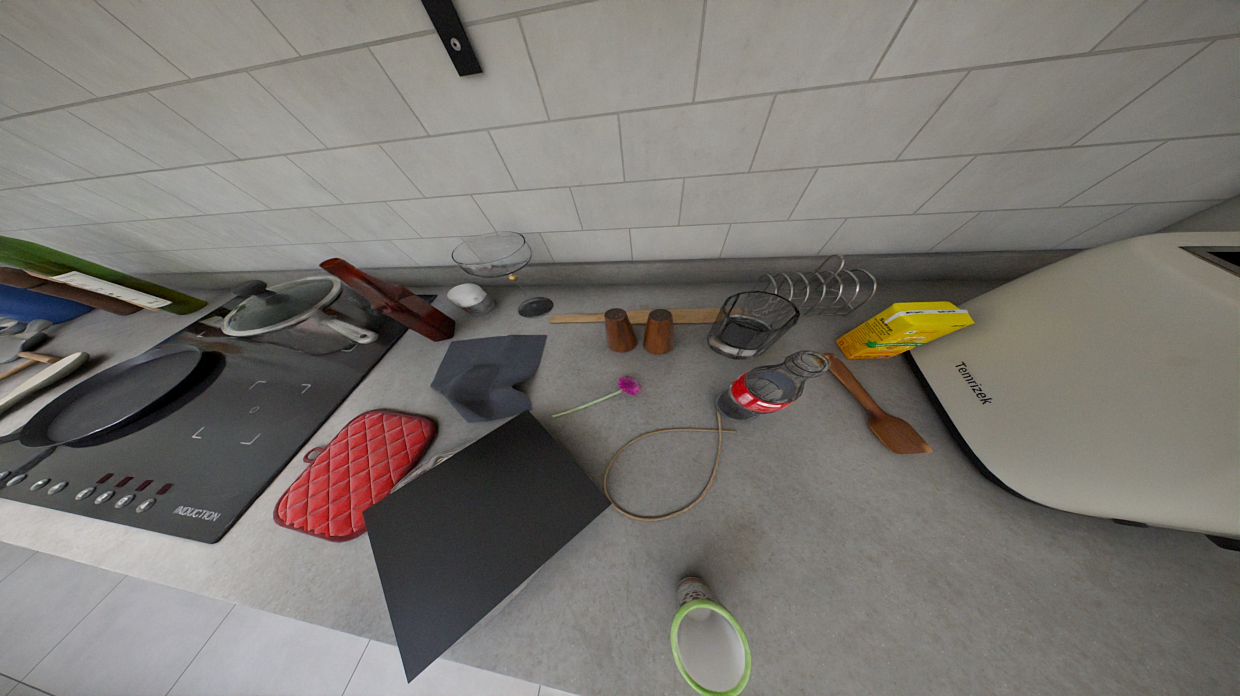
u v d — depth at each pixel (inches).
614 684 7.31
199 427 14.70
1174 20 6.86
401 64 9.12
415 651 7.00
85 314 25.95
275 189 14.63
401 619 7.44
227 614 34.53
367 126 11.11
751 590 8.21
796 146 10.33
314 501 11.13
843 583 8.09
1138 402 6.35
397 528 8.99
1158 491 6.12
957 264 14.64
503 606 7.91
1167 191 10.61
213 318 22.28
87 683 31.71
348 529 10.30
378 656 30.44
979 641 7.09
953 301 14.80
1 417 17.42
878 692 6.75
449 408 13.91
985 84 8.26
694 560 8.83
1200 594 7.19
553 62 8.71
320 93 10.15
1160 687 6.35
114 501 12.36
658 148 10.86
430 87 9.65
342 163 12.79
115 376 18.41
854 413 11.39
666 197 12.89
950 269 15.03
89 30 9.04
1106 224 12.12
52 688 31.77
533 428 11.20
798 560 8.54
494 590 7.73
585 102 9.64
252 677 30.47
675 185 12.28
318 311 15.26
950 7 6.99
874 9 7.13
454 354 16.45
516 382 13.94
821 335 14.29
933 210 12.26
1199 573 7.43
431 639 7.13
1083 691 6.43
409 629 7.29
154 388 17.12
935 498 9.18
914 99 8.74
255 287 14.41
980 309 9.92
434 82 9.50
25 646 34.72
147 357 19.12
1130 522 7.21
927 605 7.61
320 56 9.12
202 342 20.13
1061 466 7.47
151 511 11.84
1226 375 5.43
